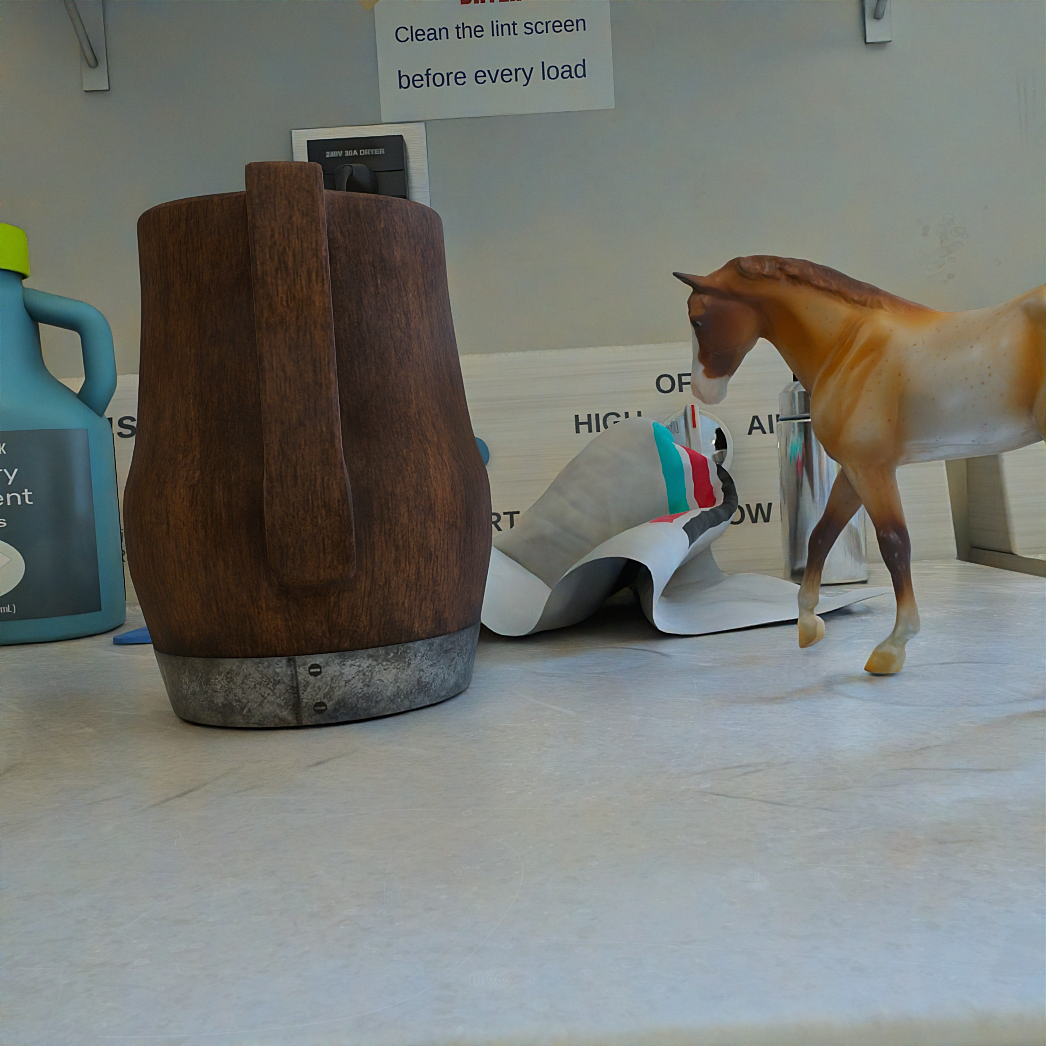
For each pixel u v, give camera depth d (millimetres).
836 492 399
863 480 362
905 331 350
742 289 388
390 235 344
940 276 899
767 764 267
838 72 892
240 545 321
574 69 892
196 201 331
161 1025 154
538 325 903
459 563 352
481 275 901
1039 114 893
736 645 442
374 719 343
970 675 358
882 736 287
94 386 605
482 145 897
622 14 891
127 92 897
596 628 511
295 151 892
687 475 579
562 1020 149
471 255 901
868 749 275
